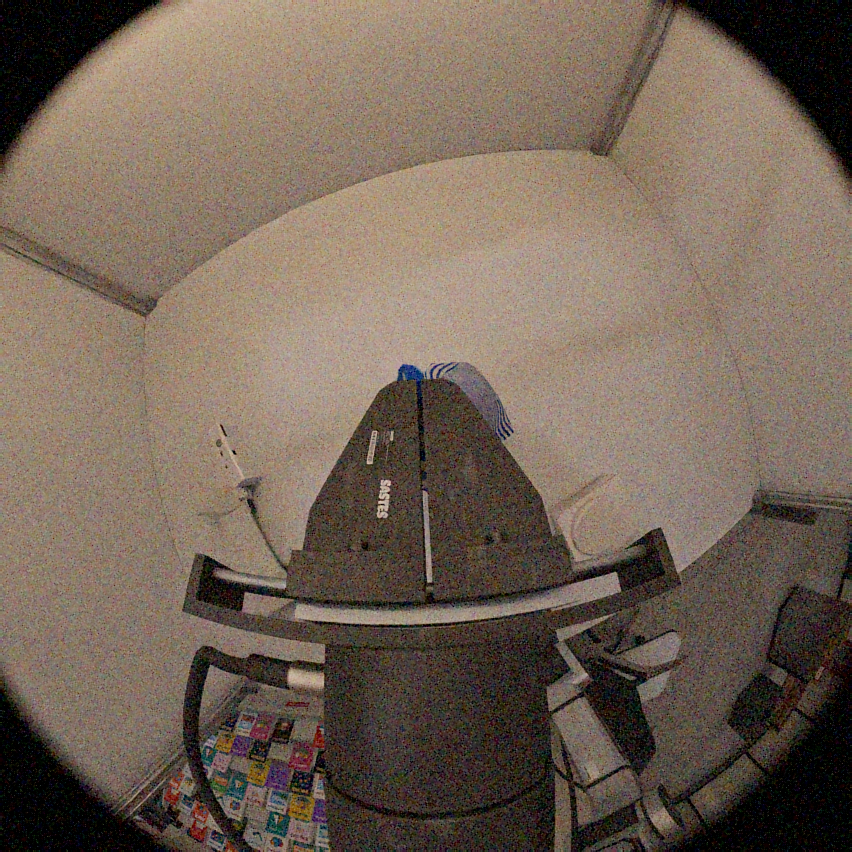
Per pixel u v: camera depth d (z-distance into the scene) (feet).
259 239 1.724
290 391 1.591
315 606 0.201
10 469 0.418
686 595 3.818
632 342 1.461
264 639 1.481
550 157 1.616
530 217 1.575
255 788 1.470
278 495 1.548
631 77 0.663
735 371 1.366
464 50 0.704
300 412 1.575
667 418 1.406
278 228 1.717
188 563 1.566
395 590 0.191
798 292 0.583
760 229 0.669
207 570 0.217
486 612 0.194
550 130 1.408
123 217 0.900
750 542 3.684
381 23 0.465
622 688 2.127
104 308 1.286
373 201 1.670
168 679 0.901
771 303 0.847
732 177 0.639
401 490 0.273
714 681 3.230
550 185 1.590
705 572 3.812
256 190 1.391
